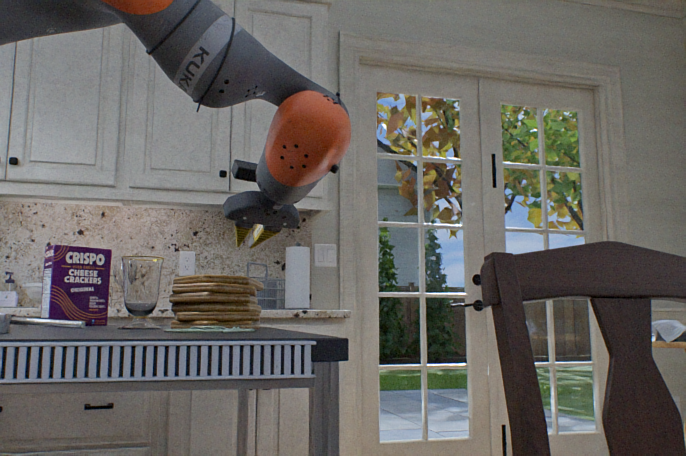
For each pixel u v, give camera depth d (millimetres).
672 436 783
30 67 2411
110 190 2438
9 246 2593
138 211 2746
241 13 2657
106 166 2426
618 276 829
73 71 2447
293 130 885
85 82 2452
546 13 3482
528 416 707
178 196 2483
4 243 2590
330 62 3104
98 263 1616
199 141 2535
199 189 2509
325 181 2669
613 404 772
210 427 2123
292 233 2910
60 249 1544
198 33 860
